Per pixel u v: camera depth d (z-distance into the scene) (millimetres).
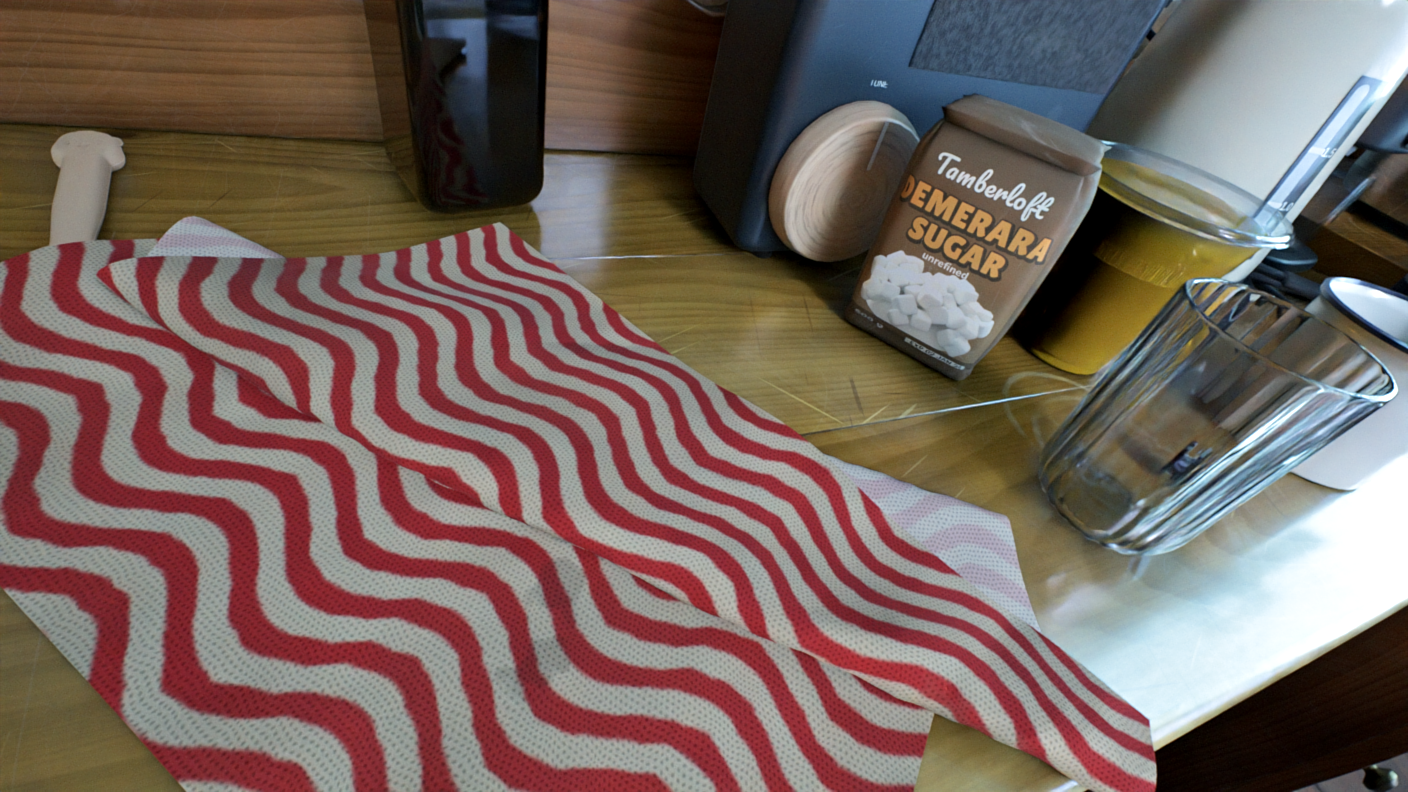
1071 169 244
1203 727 715
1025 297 276
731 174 342
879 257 302
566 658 173
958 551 228
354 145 362
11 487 175
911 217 282
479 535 195
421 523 194
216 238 254
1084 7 313
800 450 242
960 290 284
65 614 155
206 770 139
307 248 283
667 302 313
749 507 220
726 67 334
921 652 181
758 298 334
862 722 178
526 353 248
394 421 206
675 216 382
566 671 171
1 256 239
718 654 184
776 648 189
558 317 281
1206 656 223
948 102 326
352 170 341
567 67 379
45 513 172
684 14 382
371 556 183
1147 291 294
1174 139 380
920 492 241
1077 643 215
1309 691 621
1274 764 655
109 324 218
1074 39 325
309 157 342
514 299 284
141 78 309
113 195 281
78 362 207
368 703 155
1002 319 284
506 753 153
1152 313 305
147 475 186
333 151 352
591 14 363
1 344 203
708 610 185
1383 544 294
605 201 377
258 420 208
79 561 165
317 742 147
